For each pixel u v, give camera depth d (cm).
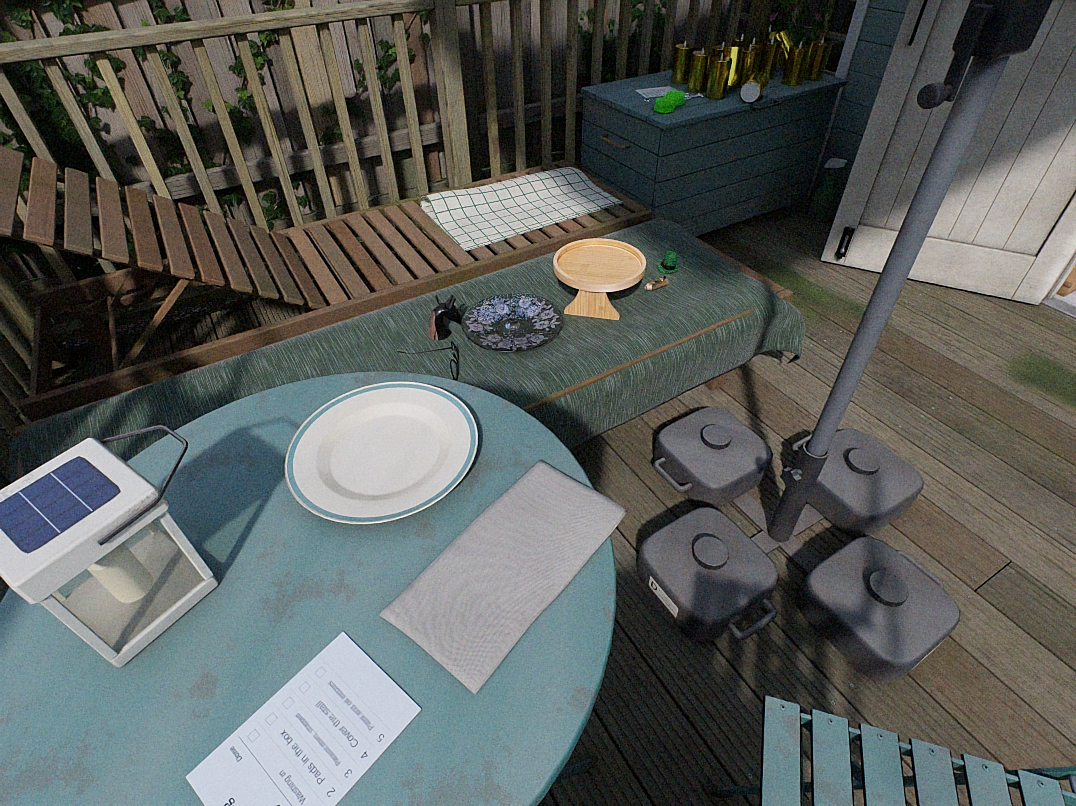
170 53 191.6
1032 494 150.9
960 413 172.8
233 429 73.4
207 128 209.8
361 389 75.6
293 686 50.2
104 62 159.9
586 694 49.4
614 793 104.6
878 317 98.1
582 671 50.8
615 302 165.6
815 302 216.4
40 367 156.9
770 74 234.0
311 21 176.3
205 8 190.5
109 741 47.5
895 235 218.0
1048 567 135.5
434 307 163.8
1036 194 192.4
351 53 219.6
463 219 203.1
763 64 232.3
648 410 159.7
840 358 192.4
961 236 209.5
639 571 132.7
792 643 123.7
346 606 55.7
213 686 50.5
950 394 178.9
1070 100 175.1
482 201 208.8
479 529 60.9
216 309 220.4
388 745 46.7
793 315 169.3
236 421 74.4
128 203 161.3
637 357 147.5
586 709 48.6
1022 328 202.7
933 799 64.0
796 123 234.0
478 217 204.4
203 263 152.5
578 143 291.8
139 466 69.2
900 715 113.1
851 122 250.4
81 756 46.7
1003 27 67.7
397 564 58.9
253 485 66.7
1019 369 186.5
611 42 270.1
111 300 180.1
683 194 224.7
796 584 133.9
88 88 186.5
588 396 141.9
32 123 159.6
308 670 51.2
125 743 47.4
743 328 160.9
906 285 223.6
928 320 206.9
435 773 45.4
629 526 146.0
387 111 238.0
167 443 71.8
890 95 193.2
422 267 182.1
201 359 154.9
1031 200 194.0
